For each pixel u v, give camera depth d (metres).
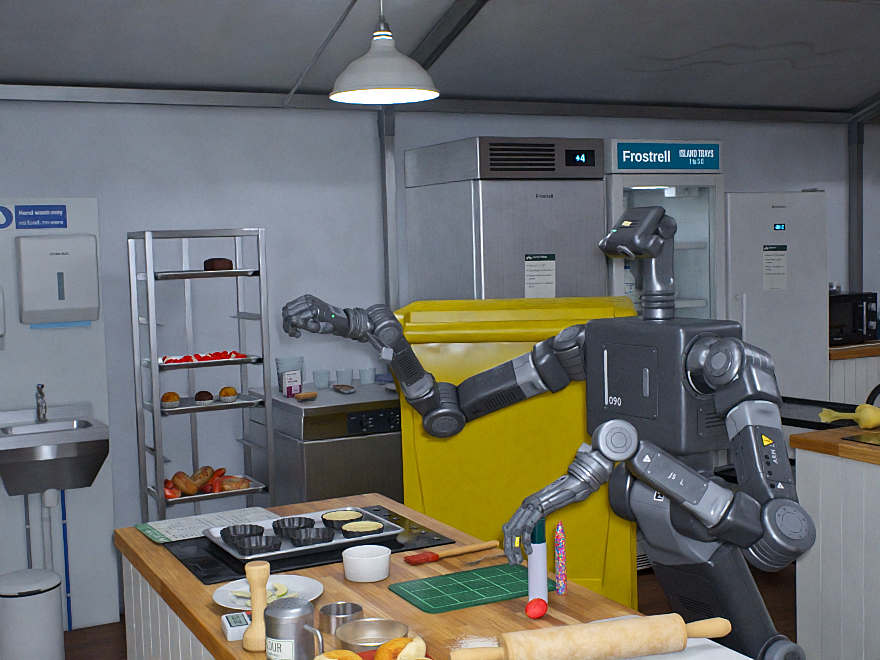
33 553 4.479
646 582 4.958
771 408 1.931
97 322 4.543
